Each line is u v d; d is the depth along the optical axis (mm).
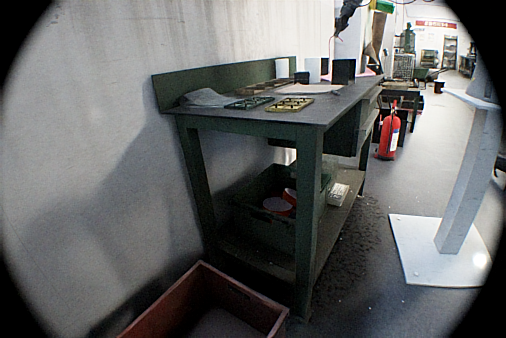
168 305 746
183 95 757
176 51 775
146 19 659
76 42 520
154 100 750
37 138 498
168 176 860
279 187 1277
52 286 574
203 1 815
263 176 1153
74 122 565
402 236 1163
